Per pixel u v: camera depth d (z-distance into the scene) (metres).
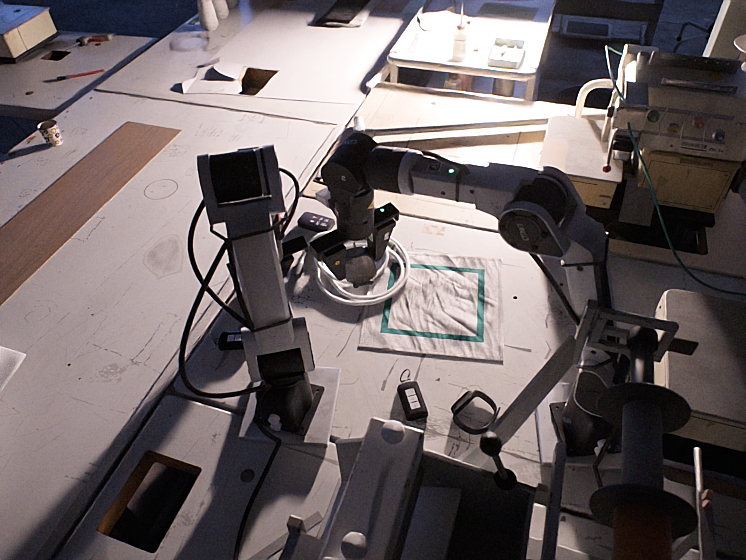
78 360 1.020
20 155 1.515
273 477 0.840
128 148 1.515
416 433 0.630
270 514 0.801
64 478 0.861
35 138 1.574
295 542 0.594
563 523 0.778
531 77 1.626
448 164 0.689
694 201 1.173
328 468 0.847
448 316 1.047
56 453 0.891
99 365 1.011
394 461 0.607
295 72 1.798
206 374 0.975
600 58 3.499
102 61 1.951
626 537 0.489
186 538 0.781
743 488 1.263
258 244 0.665
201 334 1.049
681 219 1.186
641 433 0.557
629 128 1.029
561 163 1.200
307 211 1.282
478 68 1.641
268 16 2.140
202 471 0.850
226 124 1.589
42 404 0.957
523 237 0.641
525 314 1.046
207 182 0.645
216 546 0.772
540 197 0.633
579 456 0.833
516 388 0.934
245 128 1.570
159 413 0.924
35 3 4.563
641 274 1.107
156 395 0.955
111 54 1.989
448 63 1.665
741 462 0.901
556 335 1.009
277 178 0.658
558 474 0.617
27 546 0.791
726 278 1.092
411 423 0.895
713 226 1.199
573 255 0.647
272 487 0.829
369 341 1.012
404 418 0.902
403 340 1.011
